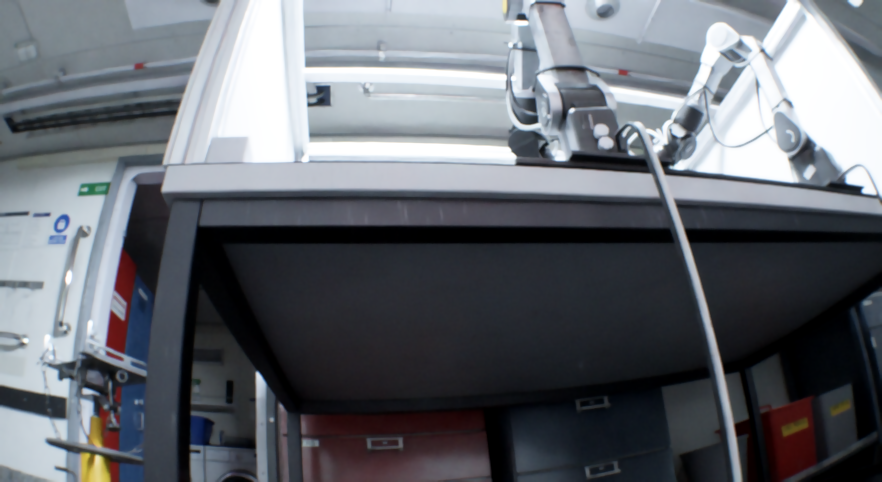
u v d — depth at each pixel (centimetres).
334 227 44.0
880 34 191.1
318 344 80.9
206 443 366.7
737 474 31.3
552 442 133.6
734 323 99.3
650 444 136.1
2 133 202.0
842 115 101.7
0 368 163.7
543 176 49.0
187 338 37.6
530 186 48.1
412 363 94.3
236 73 53.7
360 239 46.2
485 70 224.6
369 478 134.8
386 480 135.2
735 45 83.3
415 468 138.3
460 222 46.0
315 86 225.1
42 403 161.7
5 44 153.2
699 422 208.2
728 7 186.7
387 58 217.2
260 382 191.3
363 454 138.2
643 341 99.4
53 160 221.1
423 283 63.3
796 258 70.7
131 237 320.2
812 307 101.5
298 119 142.1
